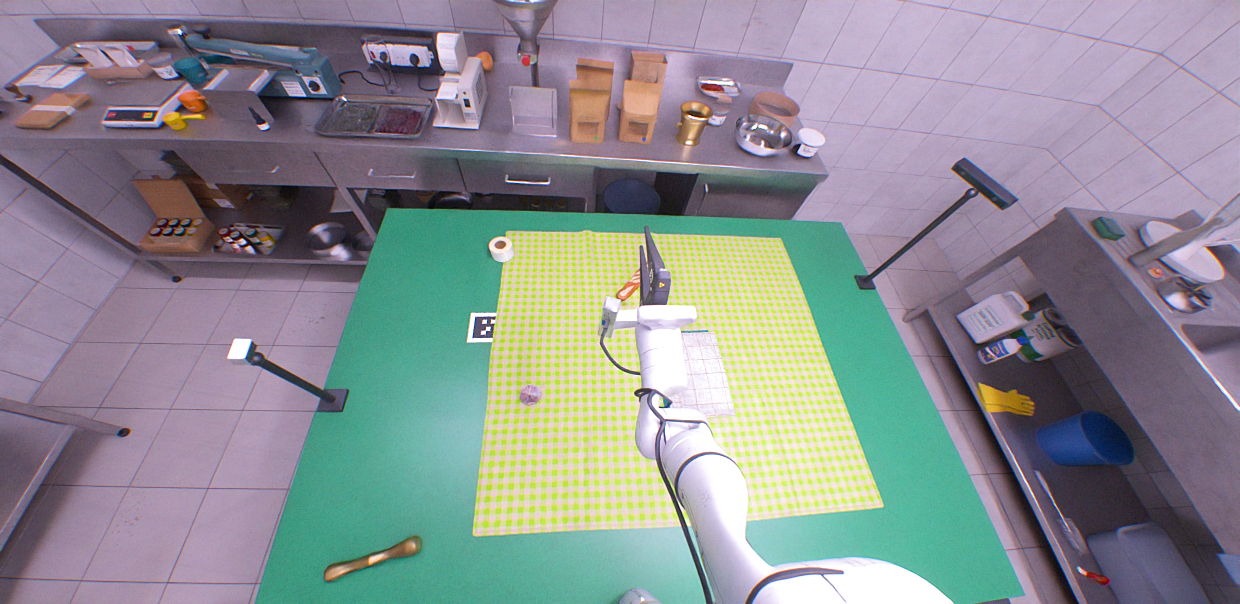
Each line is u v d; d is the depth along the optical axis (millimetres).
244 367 1638
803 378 1044
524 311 1071
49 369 1528
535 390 913
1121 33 1386
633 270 1188
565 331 1050
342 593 704
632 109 1177
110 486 1348
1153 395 1127
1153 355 1129
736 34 1428
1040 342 1735
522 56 1044
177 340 1670
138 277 1819
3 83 1332
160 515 1319
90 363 1574
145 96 1123
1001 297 1730
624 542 797
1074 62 1497
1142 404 1152
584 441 898
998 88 1608
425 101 1279
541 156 1209
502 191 1364
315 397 1602
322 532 752
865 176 2058
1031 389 1740
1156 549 1327
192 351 1651
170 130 1112
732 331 1103
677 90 1498
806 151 1298
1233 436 957
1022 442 1589
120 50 1193
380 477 816
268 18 1320
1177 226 1398
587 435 904
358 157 1213
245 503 1371
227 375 1611
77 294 1625
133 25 1285
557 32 1412
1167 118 1437
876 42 1451
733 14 1368
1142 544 1365
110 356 1599
